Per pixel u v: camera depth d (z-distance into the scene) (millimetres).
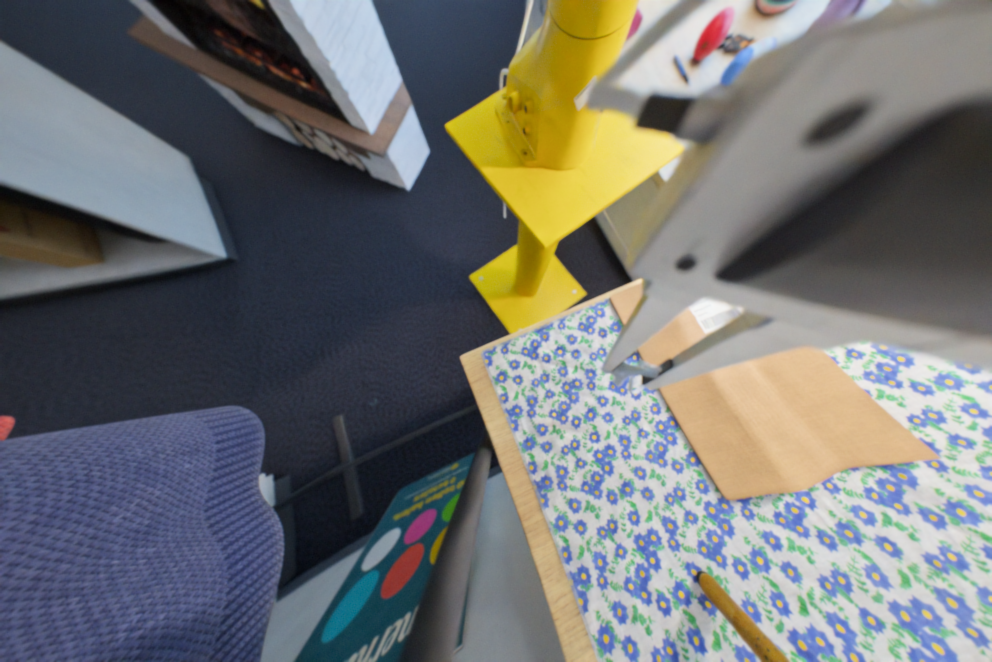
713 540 274
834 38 52
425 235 1241
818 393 298
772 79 58
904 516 283
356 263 1208
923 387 309
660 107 75
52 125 933
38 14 1463
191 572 249
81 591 222
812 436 292
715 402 293
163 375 1095
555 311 1126
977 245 53
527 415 302
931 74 53
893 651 263
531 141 399
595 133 387
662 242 82
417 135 1233
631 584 265
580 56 287
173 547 252
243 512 292
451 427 1025
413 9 1564
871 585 271
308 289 1178
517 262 862
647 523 276
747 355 118
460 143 425
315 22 809
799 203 66
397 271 1196
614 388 308
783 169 63
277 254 1220
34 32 1442
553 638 365
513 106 374
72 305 1164
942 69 52
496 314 1139
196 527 266
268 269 1202
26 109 913
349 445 1004
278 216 1268
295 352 1108
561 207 394
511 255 1196
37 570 214
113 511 234
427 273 1192
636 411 302
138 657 223
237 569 267
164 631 232
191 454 271
